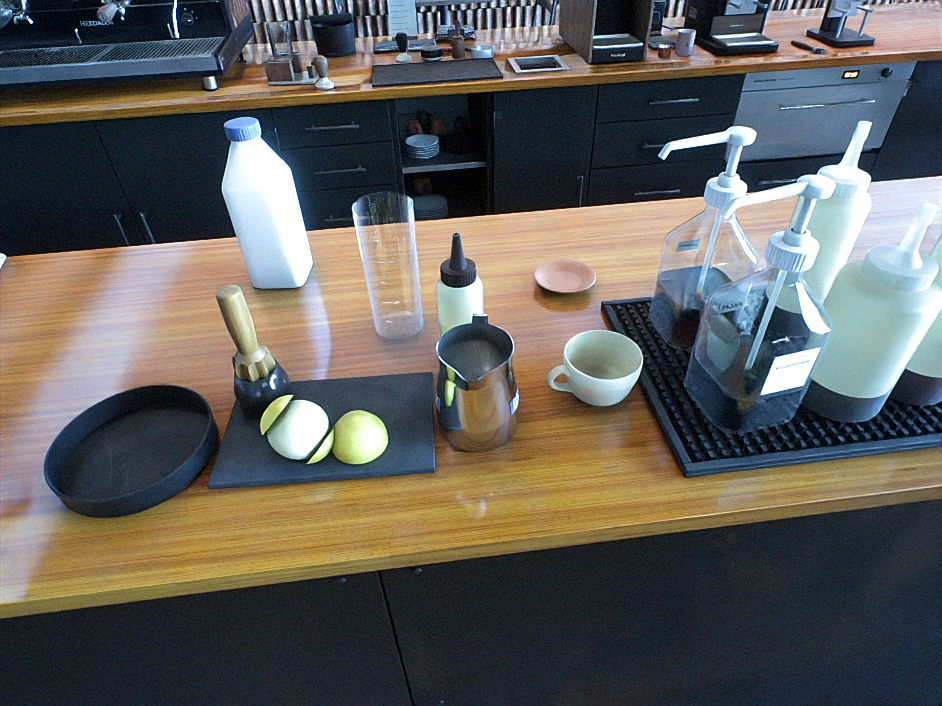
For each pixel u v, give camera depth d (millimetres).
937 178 1105
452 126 2360
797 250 526
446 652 763
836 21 2097
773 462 603
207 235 2098
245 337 617
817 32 2120
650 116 2013
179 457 640
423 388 703
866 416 629
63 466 636
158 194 1983
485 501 589
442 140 2248
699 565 694
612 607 737
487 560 630
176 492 604
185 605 616
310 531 569
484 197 2257
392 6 2270
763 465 606
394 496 597
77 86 1972
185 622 638
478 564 633
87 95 1890
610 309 806
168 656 682
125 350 791
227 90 1882
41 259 984
